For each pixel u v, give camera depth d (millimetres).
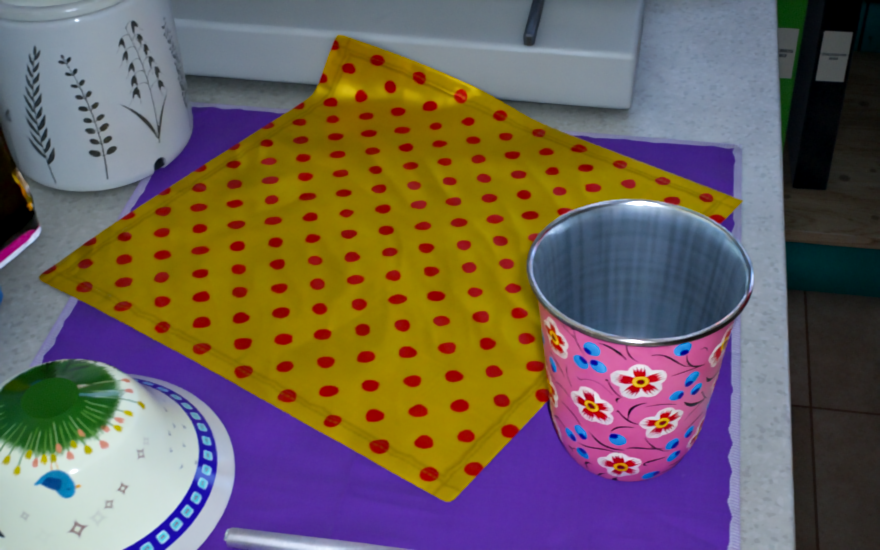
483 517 529
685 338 469
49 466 497
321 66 761
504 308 624
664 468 533
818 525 1485
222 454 552
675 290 545
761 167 710
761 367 592
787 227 1708
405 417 571
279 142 735
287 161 721
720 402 575
